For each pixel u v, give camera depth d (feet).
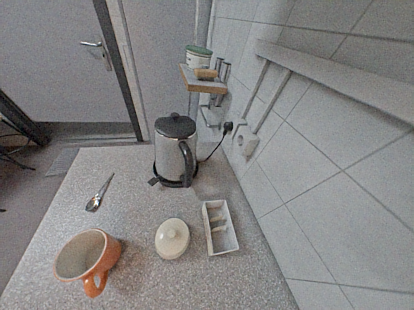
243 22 1.336
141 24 2.056
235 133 1.472
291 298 1.011
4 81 3.504
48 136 4.925
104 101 4.503
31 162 4.331
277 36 0.968
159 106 3.156
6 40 3.003
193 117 3.653
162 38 2.243
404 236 0.503
